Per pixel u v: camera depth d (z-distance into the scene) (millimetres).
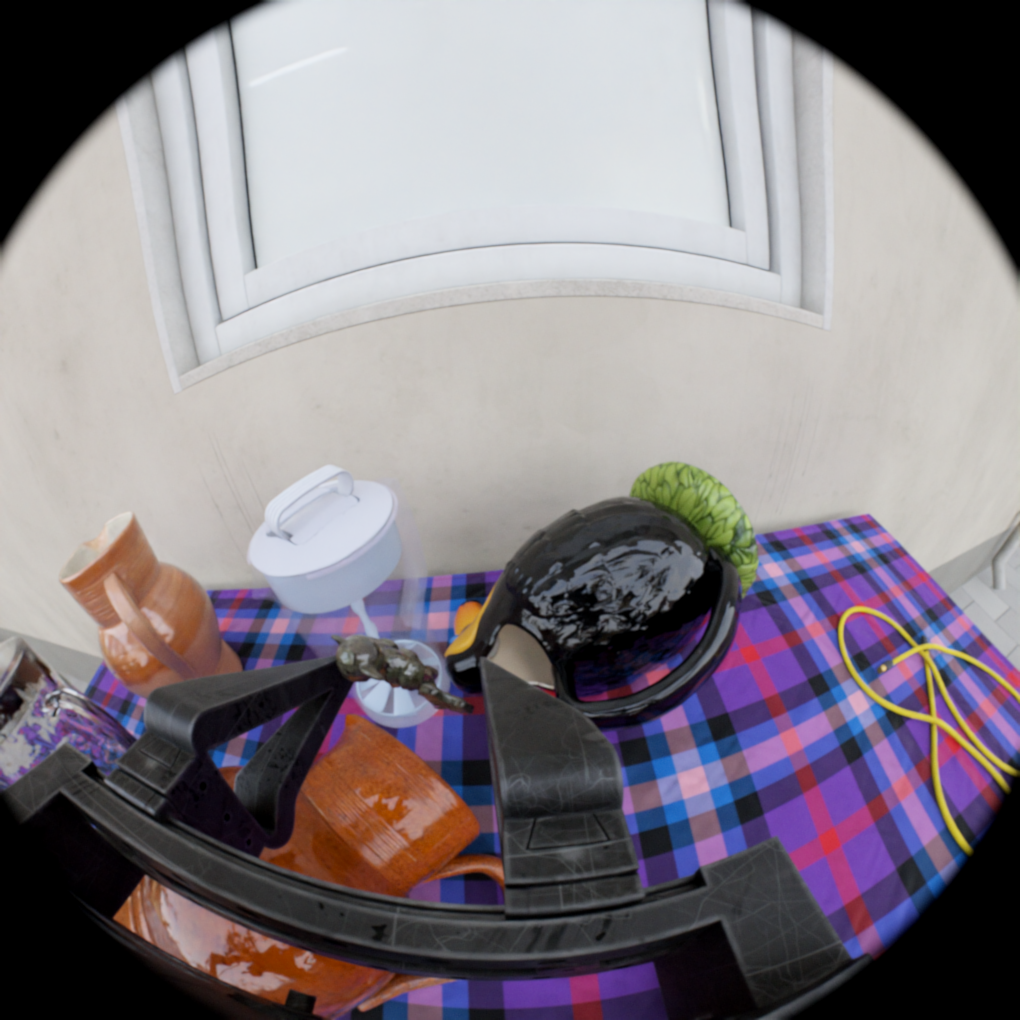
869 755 172
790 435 418
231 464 403
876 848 103
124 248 189
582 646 238
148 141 127
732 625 209
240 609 447
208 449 385
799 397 382
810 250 275
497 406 392
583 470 444
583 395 388
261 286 329
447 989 99
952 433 391
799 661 291
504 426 406
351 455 414
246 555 495
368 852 127
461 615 362
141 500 415
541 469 441
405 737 295
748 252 322
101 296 212
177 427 358
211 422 364
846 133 134
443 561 518
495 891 172
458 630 340
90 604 166
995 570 800
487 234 330
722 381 376
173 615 239
